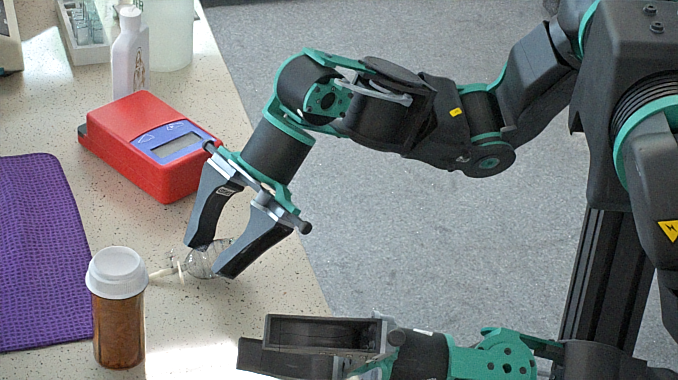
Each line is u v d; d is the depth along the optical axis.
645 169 1.047
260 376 1.280
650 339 2.723
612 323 1.328
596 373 1.108
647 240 1.062
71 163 1.533
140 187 1.495
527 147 3.247
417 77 1.395
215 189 1.381
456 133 1.403
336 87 1.319
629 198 1.184
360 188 3.073
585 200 3.090
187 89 1.671
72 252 1.403
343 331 1.039
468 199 3.065
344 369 1.128
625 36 1.146
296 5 3.733
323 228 2.948
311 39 3.590
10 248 1.395
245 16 3.667
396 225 2.973
